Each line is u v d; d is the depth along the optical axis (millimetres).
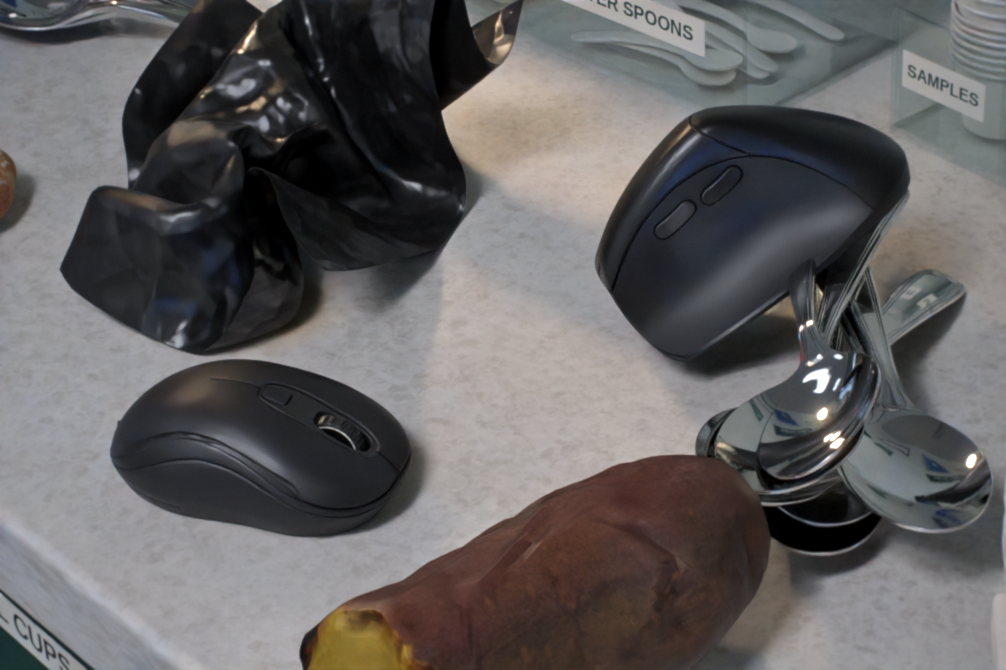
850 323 865
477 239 987
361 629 715
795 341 917
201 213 914
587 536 733
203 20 1057
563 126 1060
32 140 1071
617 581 728
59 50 1141
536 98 1082
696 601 736
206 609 805
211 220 914
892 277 951
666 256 886
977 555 810
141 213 921
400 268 971
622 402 890
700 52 1046
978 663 766
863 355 817
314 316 946
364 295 956
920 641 776
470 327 935
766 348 914
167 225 916
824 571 807
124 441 845
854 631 782
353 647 715
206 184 944
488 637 709
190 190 952
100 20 1165
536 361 914
